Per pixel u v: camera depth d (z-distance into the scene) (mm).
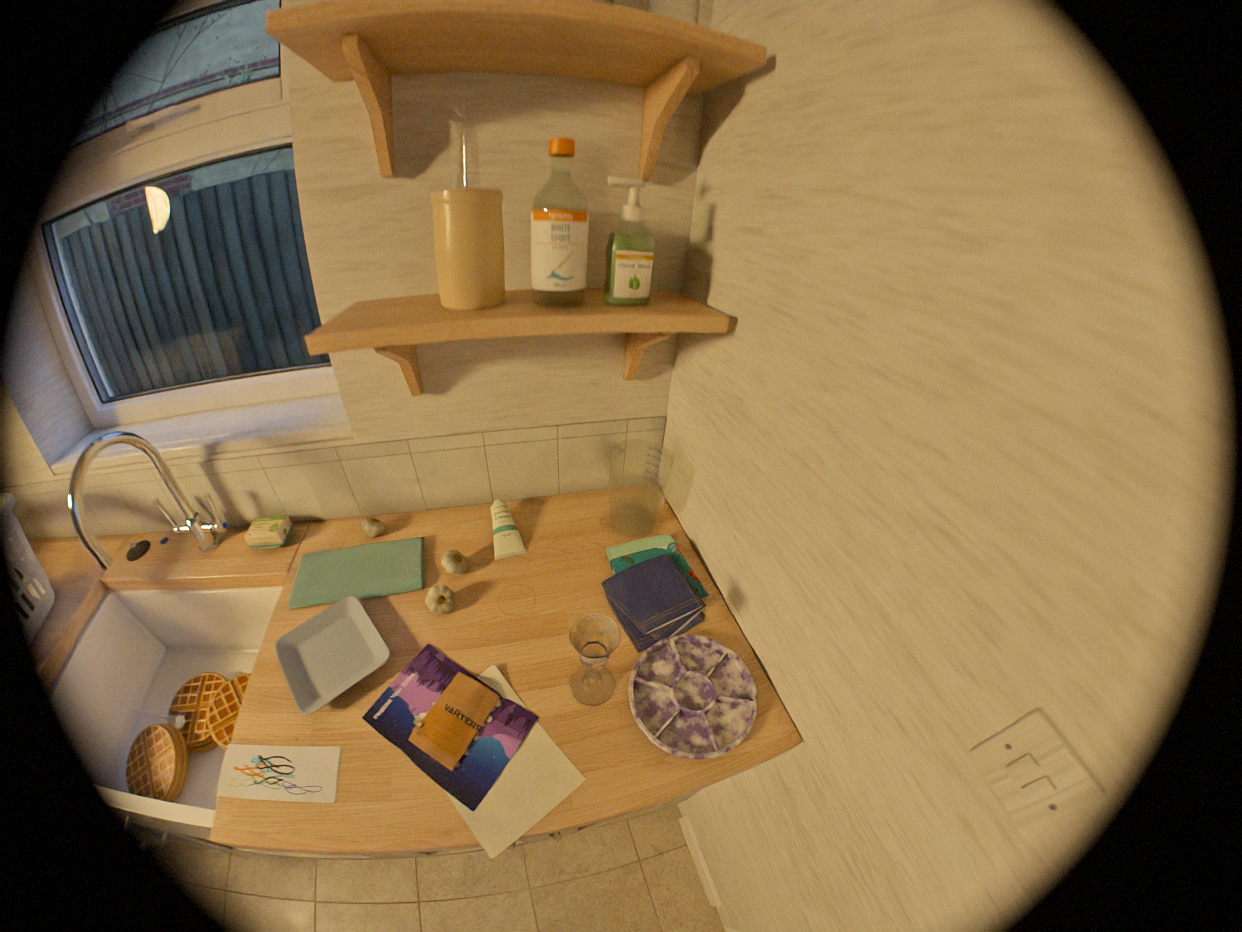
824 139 315
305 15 196
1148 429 113
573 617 595
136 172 364
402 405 649
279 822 267
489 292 468
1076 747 129
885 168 260
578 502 839
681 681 505
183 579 515
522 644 545
